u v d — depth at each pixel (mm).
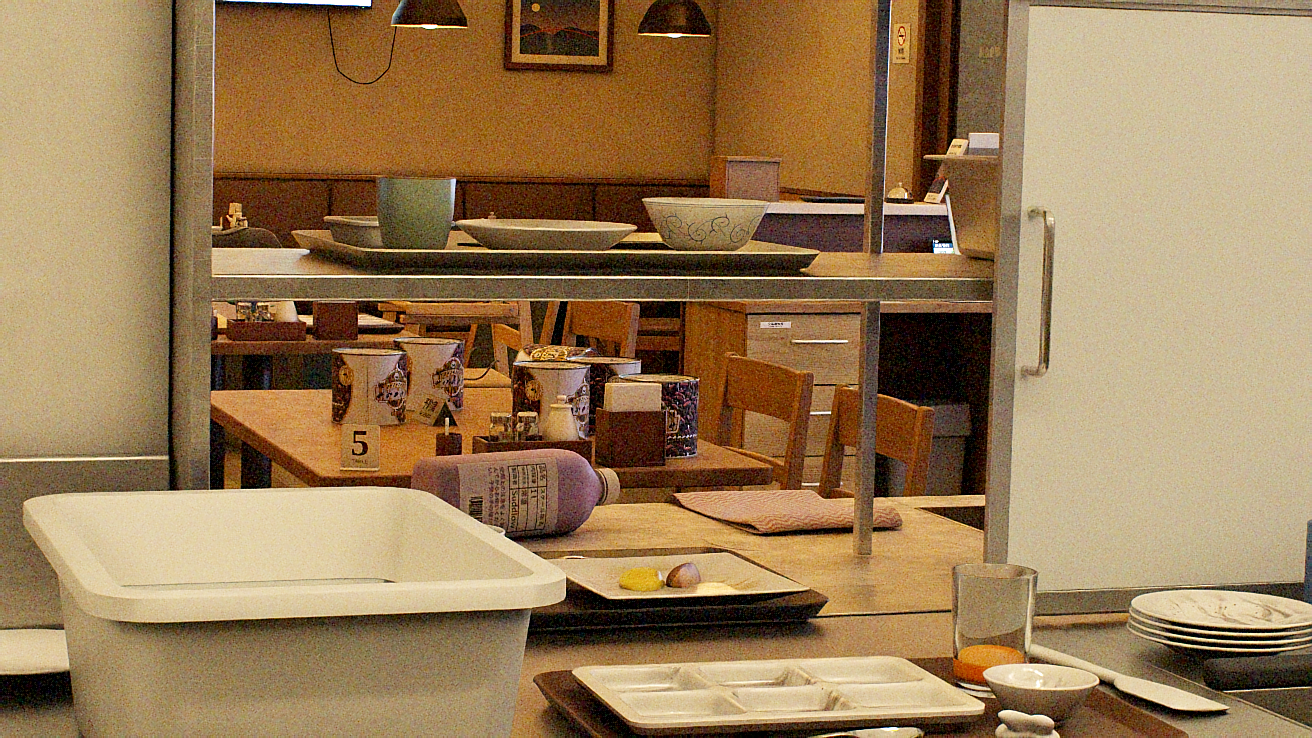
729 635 2317
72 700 2007
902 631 2355
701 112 12214
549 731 1948
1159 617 2239
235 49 11494
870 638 2320
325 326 6377
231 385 9599
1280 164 2425
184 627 1601
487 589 1639
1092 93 2356
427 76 11780
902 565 2694
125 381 2190
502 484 2759
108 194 2170
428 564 1924
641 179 12150
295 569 2001
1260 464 2450
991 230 2599
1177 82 2382
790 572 2636
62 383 2174
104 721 1746
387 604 1620
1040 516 2382
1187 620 2220
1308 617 2267
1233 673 2145
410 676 1655
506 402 5185
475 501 2740
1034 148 2343
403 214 2261
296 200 11516
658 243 2542
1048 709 1954
